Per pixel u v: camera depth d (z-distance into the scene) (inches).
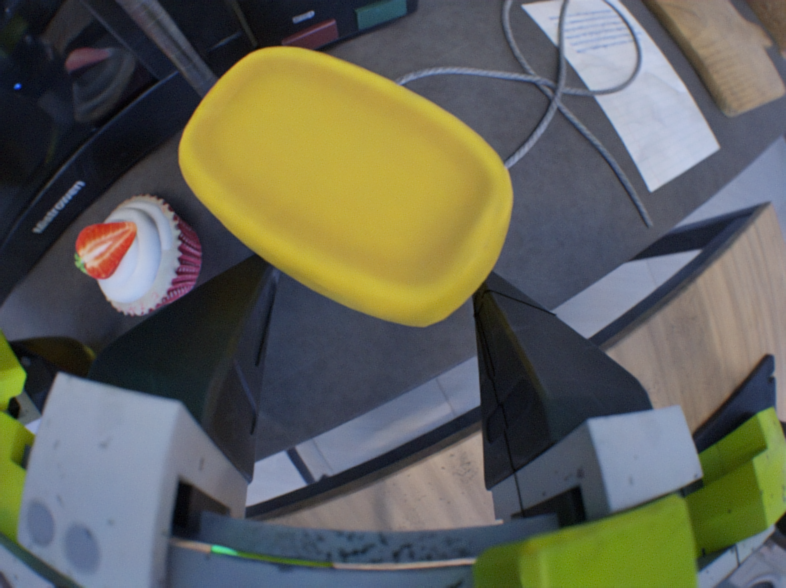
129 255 5.59
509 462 2.56
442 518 7.42
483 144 2.34
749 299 7.81
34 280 7.74
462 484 7.46
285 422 7.84
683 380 7.66
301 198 2.33
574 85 8.30
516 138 8.19
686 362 7.68
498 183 2.31
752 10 9.23
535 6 8.38
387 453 8.94
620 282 44.55
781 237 7.97
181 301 2.59
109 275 5.20
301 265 2.31
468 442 7.50
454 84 8.21
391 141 2.35
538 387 2.34
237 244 7.96
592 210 8.17
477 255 2.31
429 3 8.30
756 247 7.89
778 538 2.65
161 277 6.28
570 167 8.20
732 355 7.73
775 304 7.86
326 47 8.18
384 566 7.33
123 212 5.78
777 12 6.95
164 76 5.62
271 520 7.35
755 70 8.00
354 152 2.34
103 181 7.09
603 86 8.32
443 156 2.35
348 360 7.92
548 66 8.30
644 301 9.11
